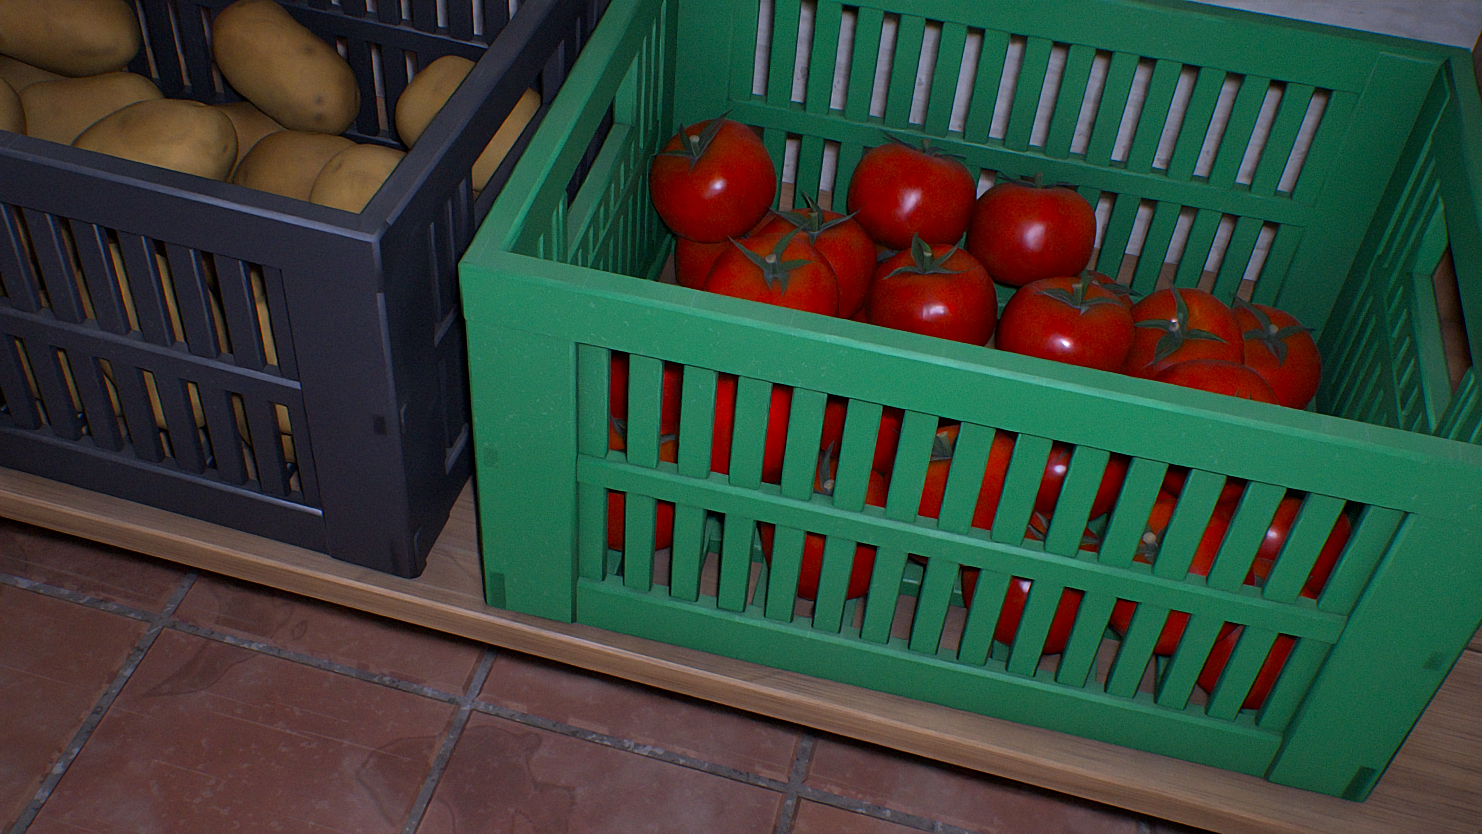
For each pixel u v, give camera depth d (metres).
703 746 0.900
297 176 0.797
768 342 0.558
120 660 0.915
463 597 0.711
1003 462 0.647
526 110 0.806
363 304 0.599
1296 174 0.987
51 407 0.710
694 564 0.662
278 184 0.798
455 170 0.635
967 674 0.665
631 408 0.606
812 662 0.683
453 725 0.901
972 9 0.761
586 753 0.891
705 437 0.608
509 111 0.681
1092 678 0.687
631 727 0.906
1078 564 0.607
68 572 0.959
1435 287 0.899
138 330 0.681
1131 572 0.604
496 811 0.860
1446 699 0.707
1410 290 0.705
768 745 0.903
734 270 0.718
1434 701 0.706
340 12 0.862
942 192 0.774
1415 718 0.618
